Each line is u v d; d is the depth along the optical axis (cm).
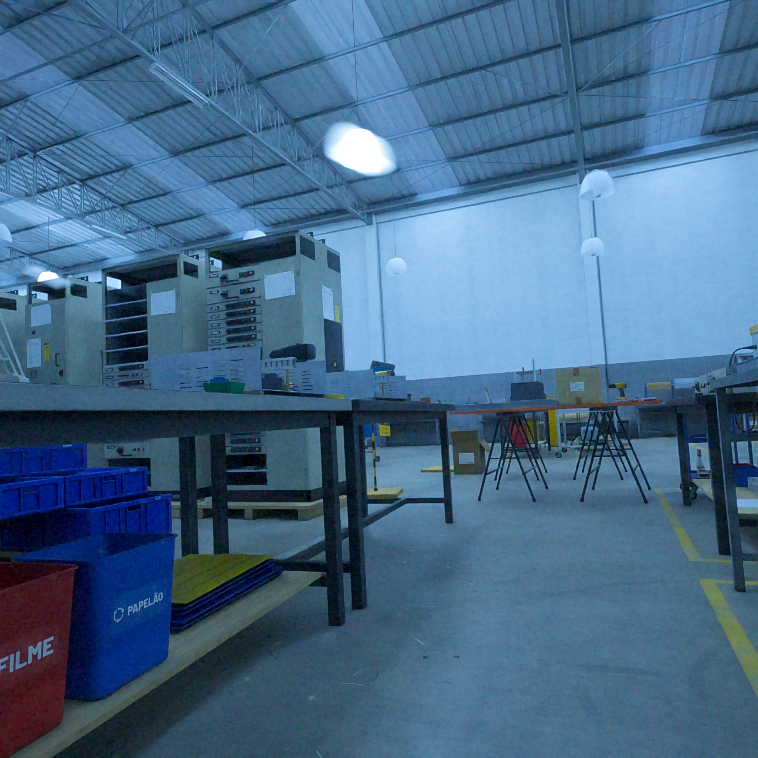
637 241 1418.4
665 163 1403.1
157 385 177.7
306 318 484.3
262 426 170.8
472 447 740.5
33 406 91.5
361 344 1688.5
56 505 295.2
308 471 467.8
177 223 1790.7
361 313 1693.4
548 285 1494.2
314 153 1371.5
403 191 1604.1
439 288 1606.1
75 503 306.0
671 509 412.7
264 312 491.3
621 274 1428.6
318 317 504.6
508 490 562.6
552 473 694.9
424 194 1604.3
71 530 301.1
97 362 613.4
